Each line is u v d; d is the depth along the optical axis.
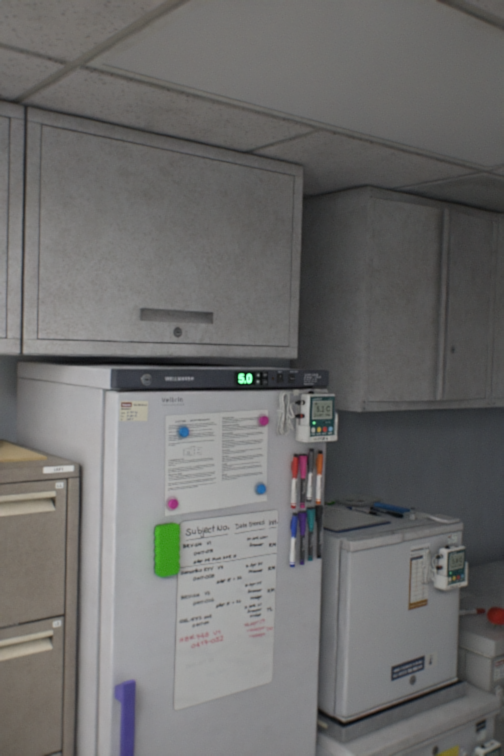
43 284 1.703
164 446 1.665
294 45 1.306
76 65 1.444
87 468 1.695
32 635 1.647
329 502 2.524
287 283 2.123
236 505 1.785
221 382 1.747
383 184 2.368
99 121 1.778
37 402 1.915
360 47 1.306
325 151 1.991
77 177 1.739
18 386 2.014
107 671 1.626
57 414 1.820
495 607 2.520
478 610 2.638
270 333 2.096
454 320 2.616
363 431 2.898
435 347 2.555
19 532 1.621
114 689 1.621
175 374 1.673
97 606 1.662
